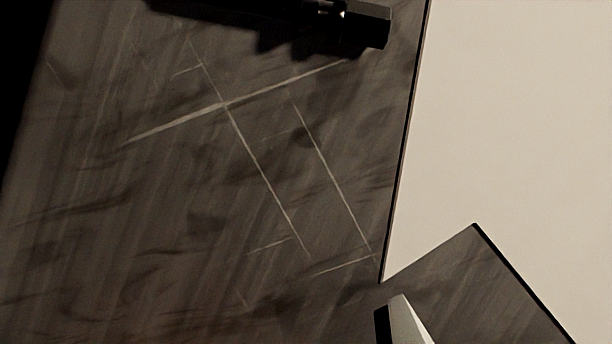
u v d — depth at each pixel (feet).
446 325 1.129
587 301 1.124
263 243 1.044
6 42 3.810
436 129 0.986
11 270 1.029
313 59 0.938
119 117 0.950
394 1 0.916
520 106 0.982
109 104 0.941
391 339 0.369
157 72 0.929
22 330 1.072
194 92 0.944
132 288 1.057
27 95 0.932
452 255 1.077
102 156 0.970
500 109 0.981
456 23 0.928
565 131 1.002
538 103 0.982
